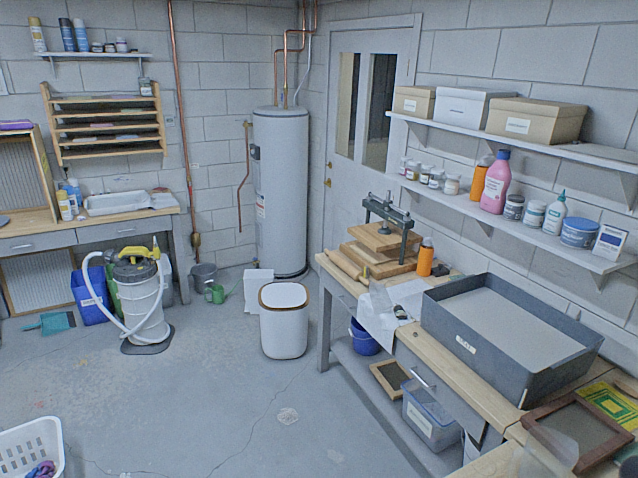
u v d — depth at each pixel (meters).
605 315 1.507
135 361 2.669
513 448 1.179
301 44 3.276
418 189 1.999
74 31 2.622
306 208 3.521
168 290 3.163
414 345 1.594
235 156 3.460
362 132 2.725
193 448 2.097
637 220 1.358
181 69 3.002
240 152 3.467
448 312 1.514
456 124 1.715
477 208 1.769
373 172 2.693
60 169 2.895
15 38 2.501
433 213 2.245
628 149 1.345
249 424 2.241
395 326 1.694
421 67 2.129
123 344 2.790
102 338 2.871
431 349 1.570
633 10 1.264
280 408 2.347
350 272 2.030
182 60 2.982
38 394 2.395
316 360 2.720
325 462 2.043
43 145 2.636
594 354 1.403
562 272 1.630
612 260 1.335
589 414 1.267
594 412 1.257
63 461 1.738
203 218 3.548
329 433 2.200
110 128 2.712
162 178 3.251
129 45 2.792
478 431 1.371
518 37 1.621
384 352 2.515
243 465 2.018
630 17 1.275
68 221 2.629
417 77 2.169
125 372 2.576
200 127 3.231
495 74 1.744
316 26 2.958
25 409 2.293
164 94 3.016
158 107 2.798
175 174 3.286
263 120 3.049
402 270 2.093
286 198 3.289
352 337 2.640
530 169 1.677
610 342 1.508
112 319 2.652
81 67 2.716
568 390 1.390
